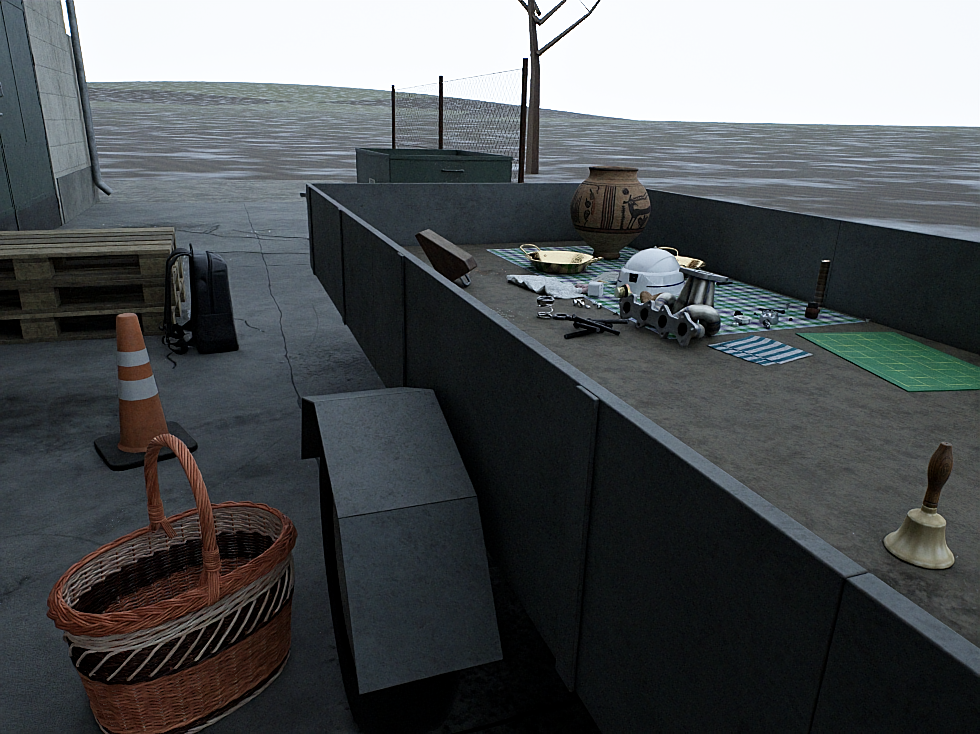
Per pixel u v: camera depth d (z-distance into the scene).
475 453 1.059
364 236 1.766
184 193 10.317
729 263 2.673
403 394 1.161
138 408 2.217
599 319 1.939
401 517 0.963
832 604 0.419
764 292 2.440
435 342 1.217
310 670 1.397
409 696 1.026
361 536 0.940
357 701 1.149
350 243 1.982
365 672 0.901
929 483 0.900
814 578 0.431
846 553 0.925
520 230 3.348
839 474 1.141
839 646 0.417
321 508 1.428
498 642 0.963
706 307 1.829
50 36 7.271
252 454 2.294
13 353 3.198
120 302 3.476
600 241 2.895
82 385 2.841
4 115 5.436
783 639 0.462
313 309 4.092
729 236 2.659
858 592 0.400
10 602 1.567
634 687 0.659
